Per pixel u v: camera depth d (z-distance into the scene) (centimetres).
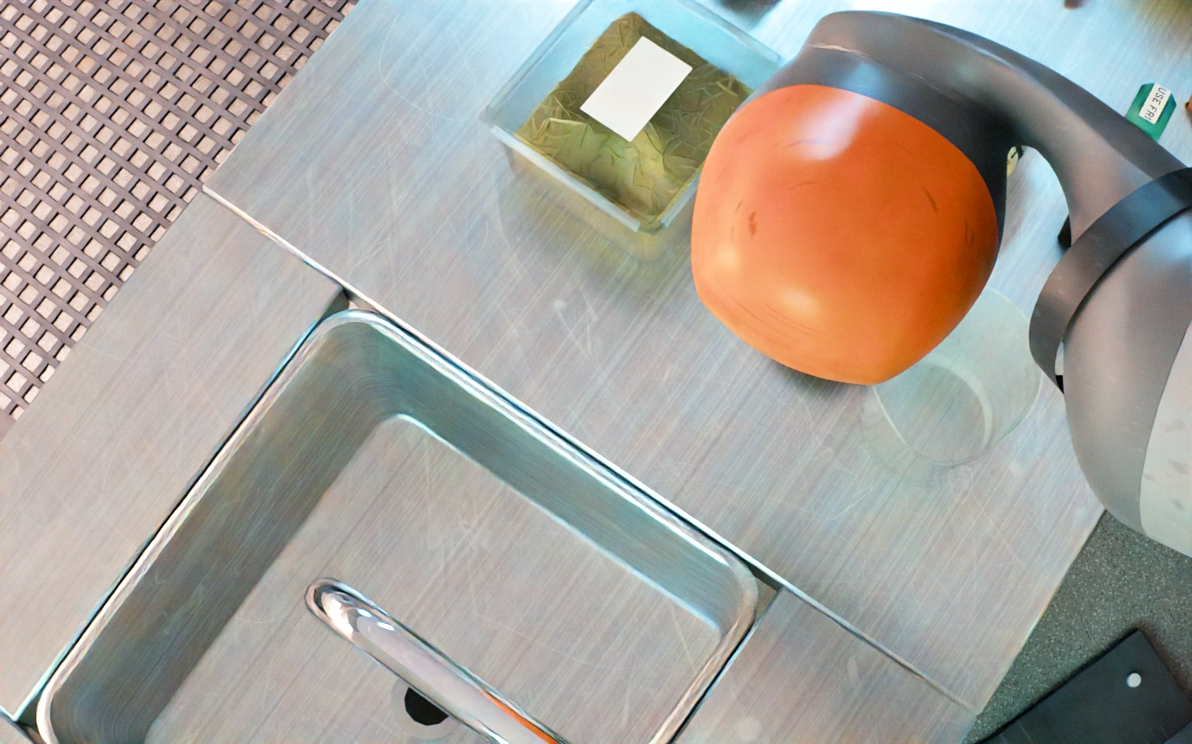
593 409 121.8
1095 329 57.6
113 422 122.8
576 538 143.8
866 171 63.3
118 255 224.3
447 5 132.5
